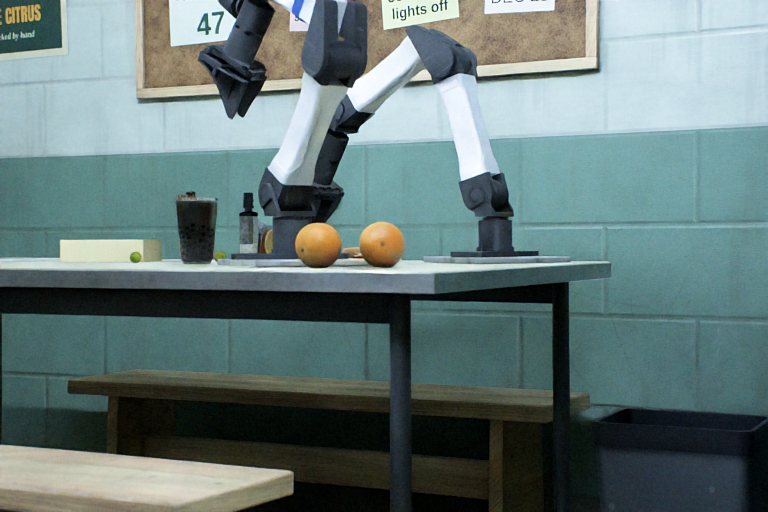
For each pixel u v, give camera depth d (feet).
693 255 9.459
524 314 10.068
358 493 10.768
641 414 9.347
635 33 9.642
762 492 8.751
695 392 9.466
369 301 6.508
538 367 10.020
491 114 10.179
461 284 6.441
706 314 9.421
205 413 11.477
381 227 6.898
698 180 9.436
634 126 9.651
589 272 8.035
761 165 9.233
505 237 8.028
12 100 12.462
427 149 10.438
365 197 10.707
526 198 10.049
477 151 8.084
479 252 7.802
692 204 9.458
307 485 10.995
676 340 9.524
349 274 6.394
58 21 12.181
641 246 9.634
